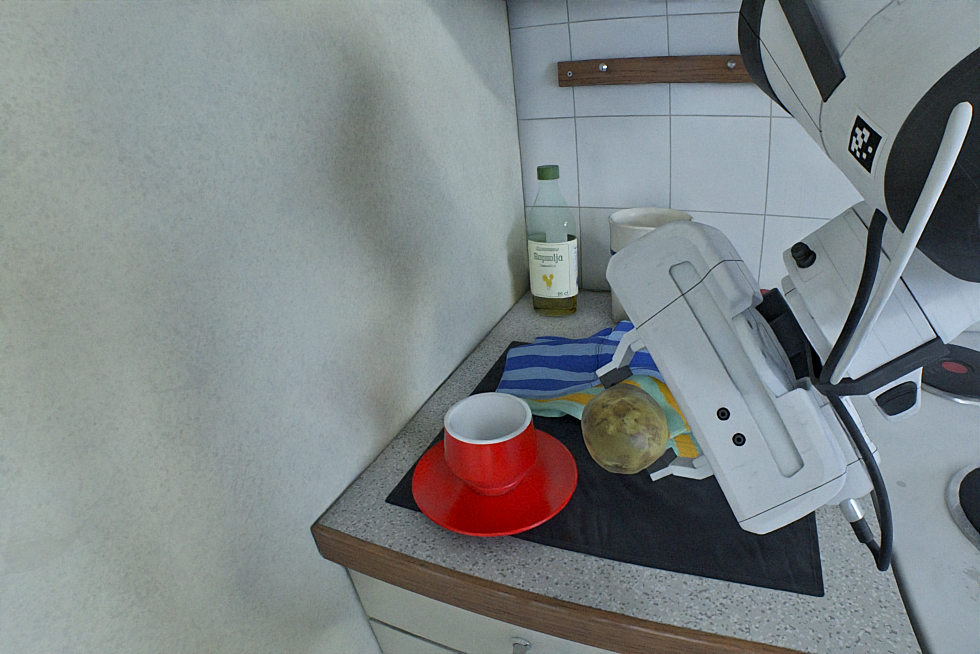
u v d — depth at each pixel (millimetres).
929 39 132
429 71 575
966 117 124
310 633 465
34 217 231
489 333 796
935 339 204
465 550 421
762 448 273
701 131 720
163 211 303
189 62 302
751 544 382
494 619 437
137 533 298
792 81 199
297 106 399
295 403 435
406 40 525
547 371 648
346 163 465
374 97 490
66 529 255
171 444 322
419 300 609
